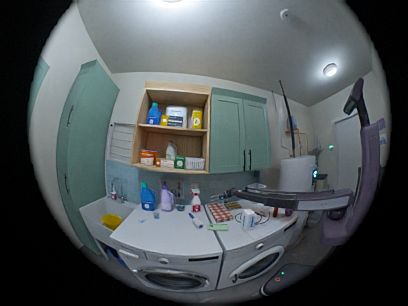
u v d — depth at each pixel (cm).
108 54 76.8
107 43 60.6
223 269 19.5
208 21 66.7
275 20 52.3
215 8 52.9
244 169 86.0
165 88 93.8
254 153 96.4
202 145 112.5
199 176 108.8
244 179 118.4
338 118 112.8
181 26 70.6
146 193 67.6
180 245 30.3
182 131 97.2
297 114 181.5
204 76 148.1
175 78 136.6
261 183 109.7
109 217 41.8
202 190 104.6
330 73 74.0
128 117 107.3
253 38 80.1
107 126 91.3
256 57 105.0
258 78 143.1
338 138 113.4
